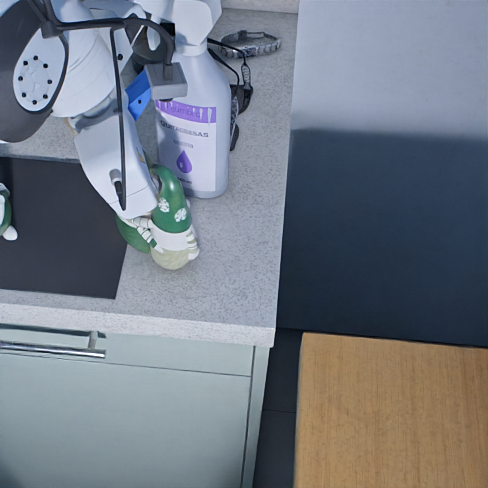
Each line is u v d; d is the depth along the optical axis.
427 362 0.832
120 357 1.034
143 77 0.749
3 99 0.571
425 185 1.521
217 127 0.891
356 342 0.844
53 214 0.959
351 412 0.794
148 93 0.743
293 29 1.200
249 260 0.931
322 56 1.301
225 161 0.949
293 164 1.507
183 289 0.903
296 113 1.404
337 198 1.572
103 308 0.883
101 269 0.912
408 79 1.323
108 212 0.964
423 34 1.250
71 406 1.163
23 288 0.892
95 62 0.676
